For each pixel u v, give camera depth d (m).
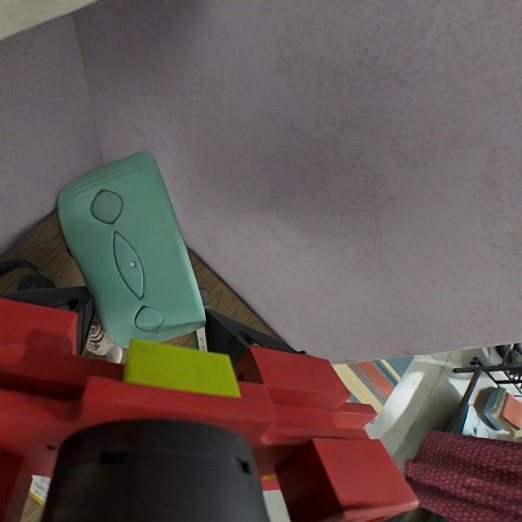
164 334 0.133
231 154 0.264
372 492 0.052
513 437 0.979
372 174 0.170
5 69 0.262
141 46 0.234
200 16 0.172
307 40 0.138
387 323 0.252
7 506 0.054
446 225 0.151
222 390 0.058
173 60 0.222
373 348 0.294
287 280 0.346
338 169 0.188
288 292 0.363
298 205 0.246
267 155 0.231
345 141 0.168
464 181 0.127
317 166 0.201
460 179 0.128
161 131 0.318
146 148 0.372
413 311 0.216
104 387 0.051
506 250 0.129
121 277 0.116
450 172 0.130
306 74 0.154
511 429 0.991
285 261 0.323
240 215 0.328
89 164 0.493
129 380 0.054
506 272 0.136
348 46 0.125
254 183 0.271
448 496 0.756
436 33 0.094
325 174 0.200
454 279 0.168
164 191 0.102
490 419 0.986
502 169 0.109
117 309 0.120
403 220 0.173
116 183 0.103
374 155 0.159
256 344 0.103
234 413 0.054
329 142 0.178
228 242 0.395
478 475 0.723
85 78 0.342
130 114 0.336
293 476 0.064
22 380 0.060
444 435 0.935
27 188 0.429
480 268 0.148
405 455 1.099
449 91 0.106
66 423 0.053
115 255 0.111
